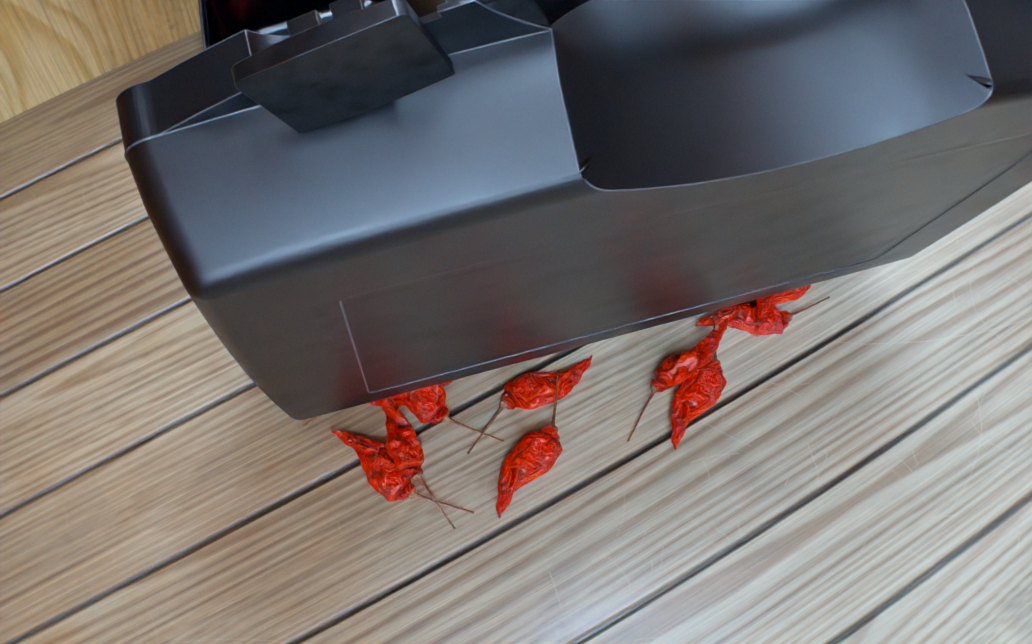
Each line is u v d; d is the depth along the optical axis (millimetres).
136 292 694
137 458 636
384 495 620
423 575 605
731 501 628
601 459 641
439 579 604
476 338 501
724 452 643
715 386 649
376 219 307
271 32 806
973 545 614
